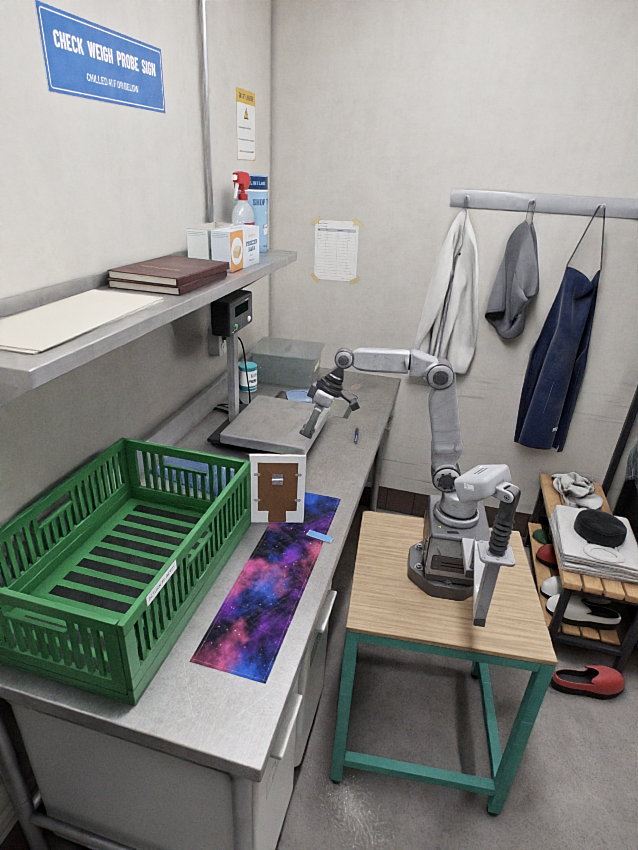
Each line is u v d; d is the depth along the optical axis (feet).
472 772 5.823
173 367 6.165
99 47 4.168
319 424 6.465
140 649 3.252
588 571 6.641
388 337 8.731
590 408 8.341
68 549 4.376
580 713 6.527
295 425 6.385
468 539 4.622
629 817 5.487
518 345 8.223
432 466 4.641
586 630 7.069
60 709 3.276
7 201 3.579
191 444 6.309
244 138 7.010
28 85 3.591
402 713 6.416
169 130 5.300
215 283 4.988
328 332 8.977
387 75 7.159
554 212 7.307
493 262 7.807
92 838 4.362
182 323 6.202
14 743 4.542
